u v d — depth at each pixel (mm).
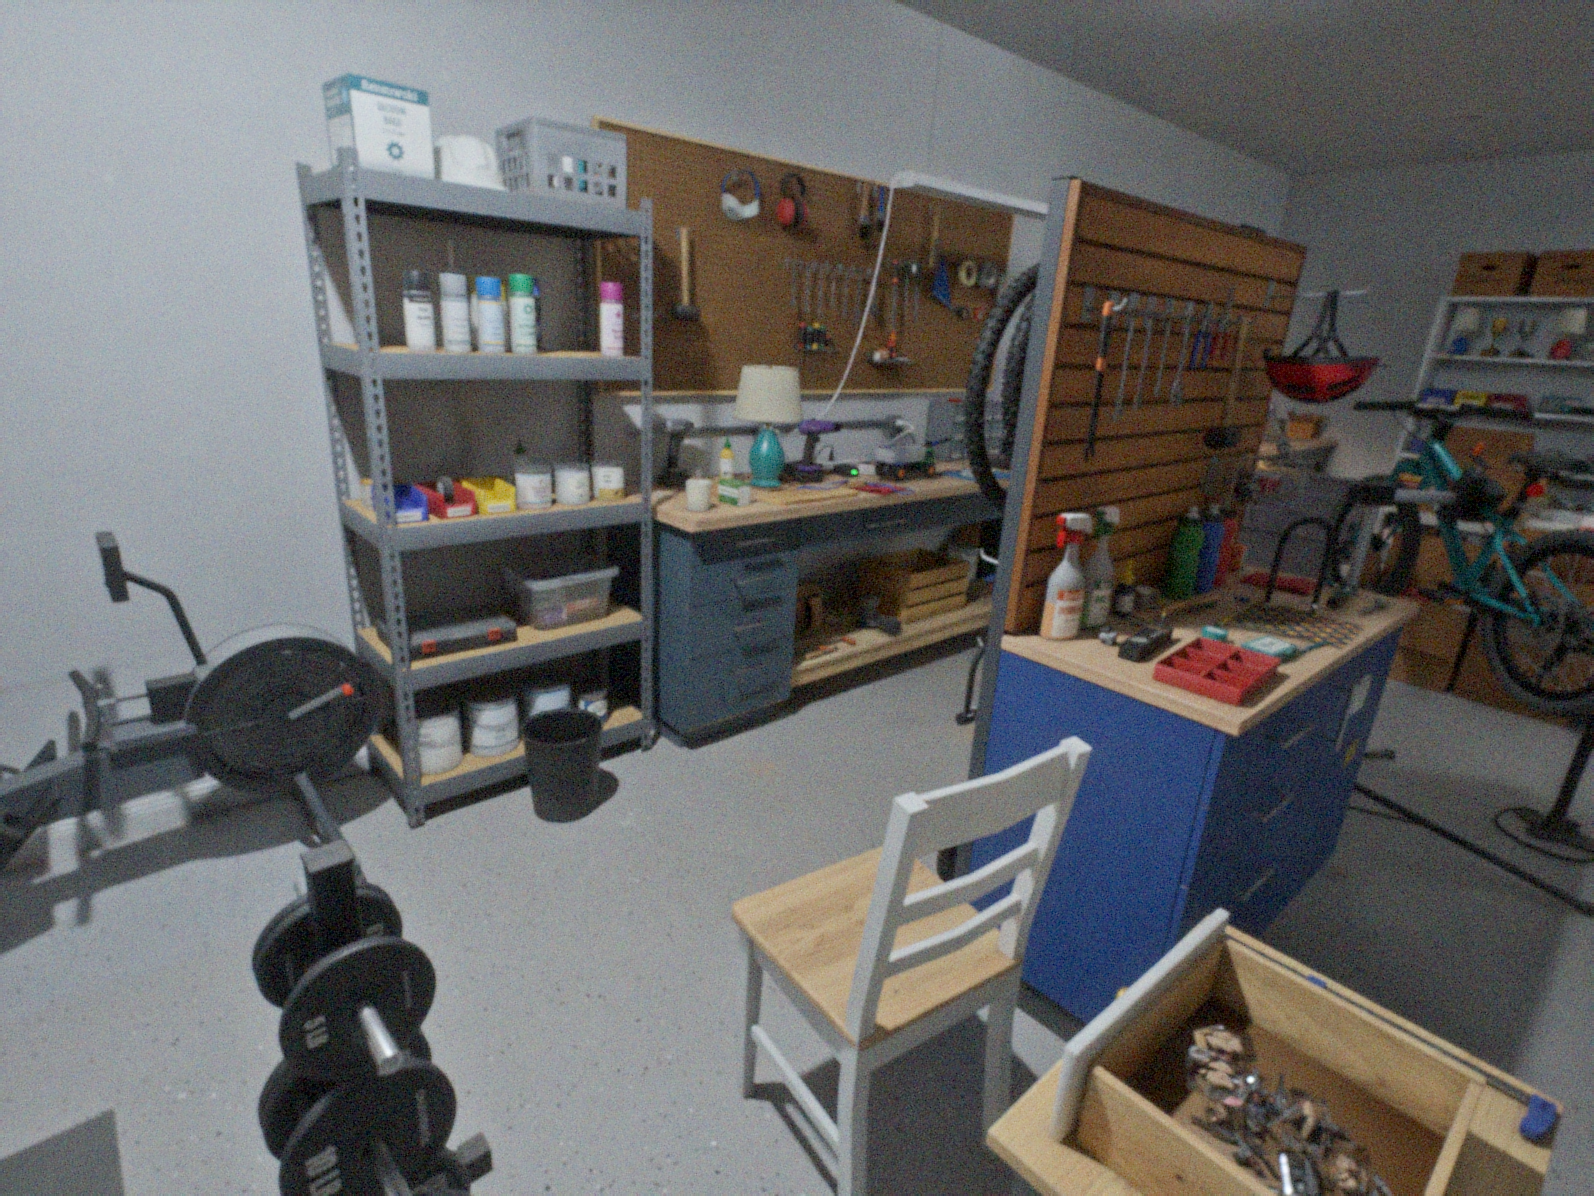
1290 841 2065
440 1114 1110
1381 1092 1051
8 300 1957
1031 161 4269
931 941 1337
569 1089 1707
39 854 2273
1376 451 6228
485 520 2400
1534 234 5407
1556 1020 2056
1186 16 3402
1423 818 2669
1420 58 3738
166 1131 1580
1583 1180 1659
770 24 3071
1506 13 3219
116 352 2106
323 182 2077
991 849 1938
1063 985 1850
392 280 2471
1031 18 3513
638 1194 1514
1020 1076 1801
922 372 4115
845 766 3019
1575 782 2792
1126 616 1981
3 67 1856
